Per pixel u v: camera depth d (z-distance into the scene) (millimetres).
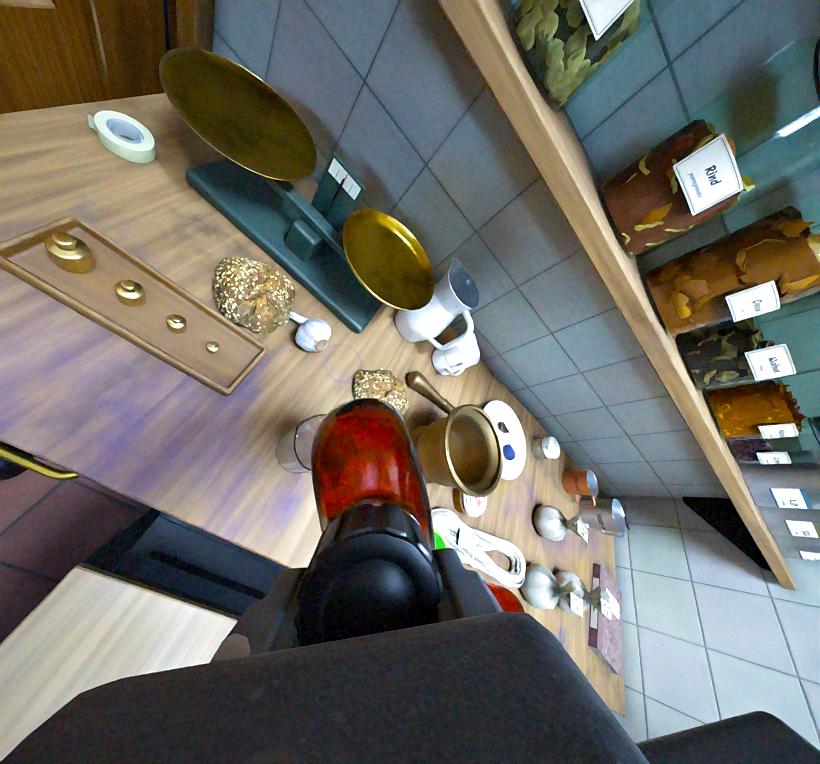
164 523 773
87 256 287
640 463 880
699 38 306
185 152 414
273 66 468
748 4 283
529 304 617
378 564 57
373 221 442
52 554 731
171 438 314
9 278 272
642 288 361
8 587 678
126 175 358
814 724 566
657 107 352
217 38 468
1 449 296
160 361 327
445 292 481
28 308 274
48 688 215
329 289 484
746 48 301
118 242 333
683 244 442
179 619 268
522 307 629
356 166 537
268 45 450
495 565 546
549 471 833
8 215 283
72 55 391
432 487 532
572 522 644
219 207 411
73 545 756
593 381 709
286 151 385
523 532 671
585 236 293
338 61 433
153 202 369
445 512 510
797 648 629
